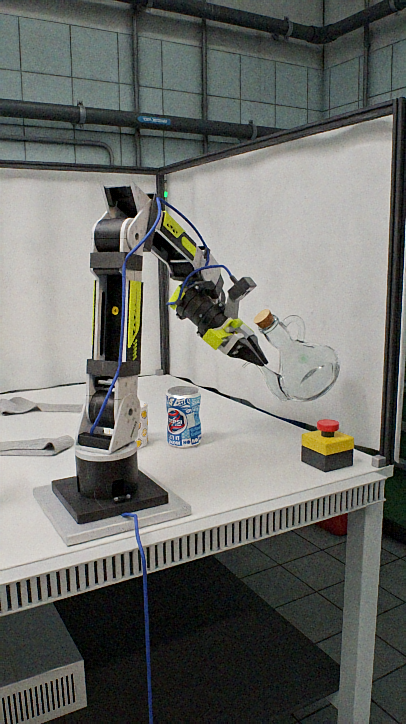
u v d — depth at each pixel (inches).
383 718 53.91
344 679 45.28
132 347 34.33
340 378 46.83
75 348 68.19
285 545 87.16
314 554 84.39
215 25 100.09
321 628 67.59
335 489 37.71
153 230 33.00
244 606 56.95
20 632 46.61
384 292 42.14
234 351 41.06
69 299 66.96
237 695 45.24
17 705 41.27
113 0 90.63
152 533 32.18
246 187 55.81
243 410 56.20
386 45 99.03
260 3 103.80
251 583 77.25
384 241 41.51
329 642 65.07
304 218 48.45
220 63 101.53
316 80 112.38
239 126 100.36
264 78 106.47
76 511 32.01
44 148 88.92
